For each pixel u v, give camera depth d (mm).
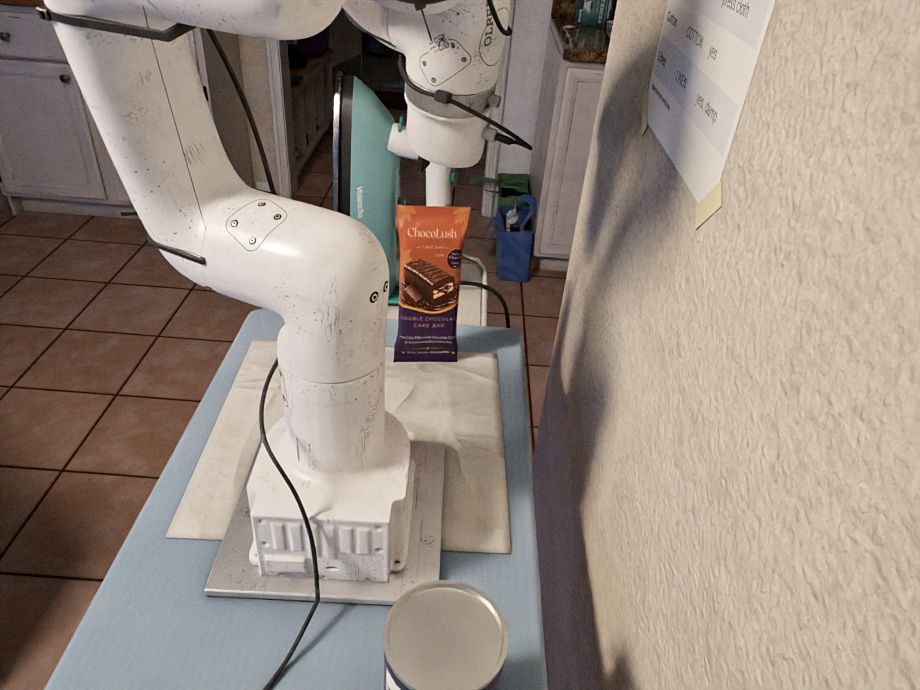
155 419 1988
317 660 500
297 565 528
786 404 299
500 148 3134
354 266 433
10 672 1360
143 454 1871
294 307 443
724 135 394
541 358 2375
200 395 2089
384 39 544
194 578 549
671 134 497
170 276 2653
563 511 817
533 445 2012
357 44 4870
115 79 383
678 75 491
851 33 270
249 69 2971
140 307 2462
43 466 1810
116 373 2147
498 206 3227
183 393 2091
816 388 275
